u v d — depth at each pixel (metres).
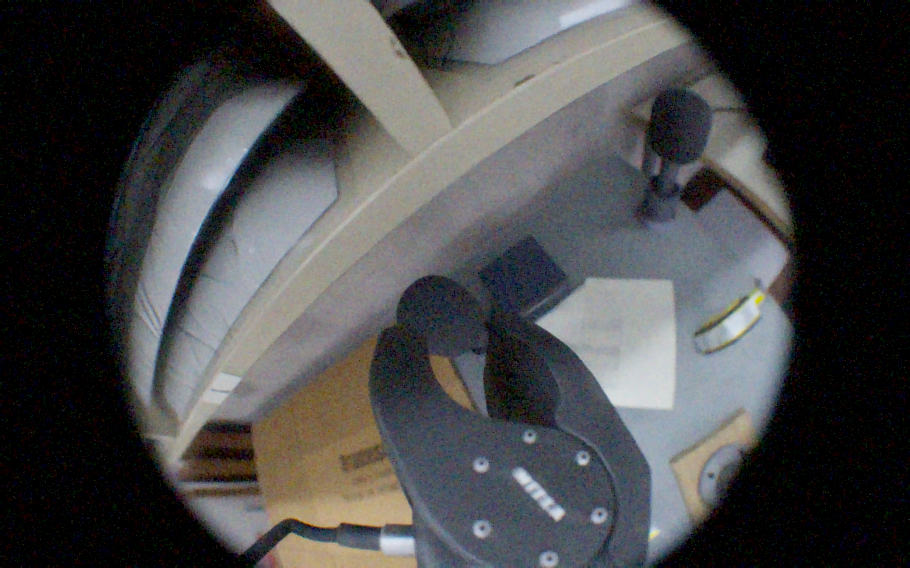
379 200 0.081
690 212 0.346
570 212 0.476
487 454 0.057
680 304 0.314
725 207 0.692
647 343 0.324
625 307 0.362
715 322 0.226
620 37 0.056
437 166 0.080
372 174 0.085
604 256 0.411
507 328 0.116
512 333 0.111
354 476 0.459
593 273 0.411
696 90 0.307
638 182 0.421
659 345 0.313
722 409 0.220
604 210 0.440
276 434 0.644
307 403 0.618
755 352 0.215
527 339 0.105
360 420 0.511
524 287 0.389
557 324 0.404
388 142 0.091
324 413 0.572
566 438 0.059
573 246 0.448
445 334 0.230
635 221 0.401
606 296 0.385
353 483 0.452
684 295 0.315
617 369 0.335
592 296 0.397
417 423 0.065
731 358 0.238
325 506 0.457
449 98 0.084
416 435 0.061
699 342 0.266
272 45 0.153
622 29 0.057
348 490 0.450
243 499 1.082
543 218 0.502
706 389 0.247
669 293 0.330
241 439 0.769
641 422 0.285
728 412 0.212
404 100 0.059
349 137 0.121
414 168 0.077
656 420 0.274
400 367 0.088
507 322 0.123
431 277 0.257
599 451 0.054
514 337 0.109
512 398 0.118
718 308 0.275
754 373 0.206
